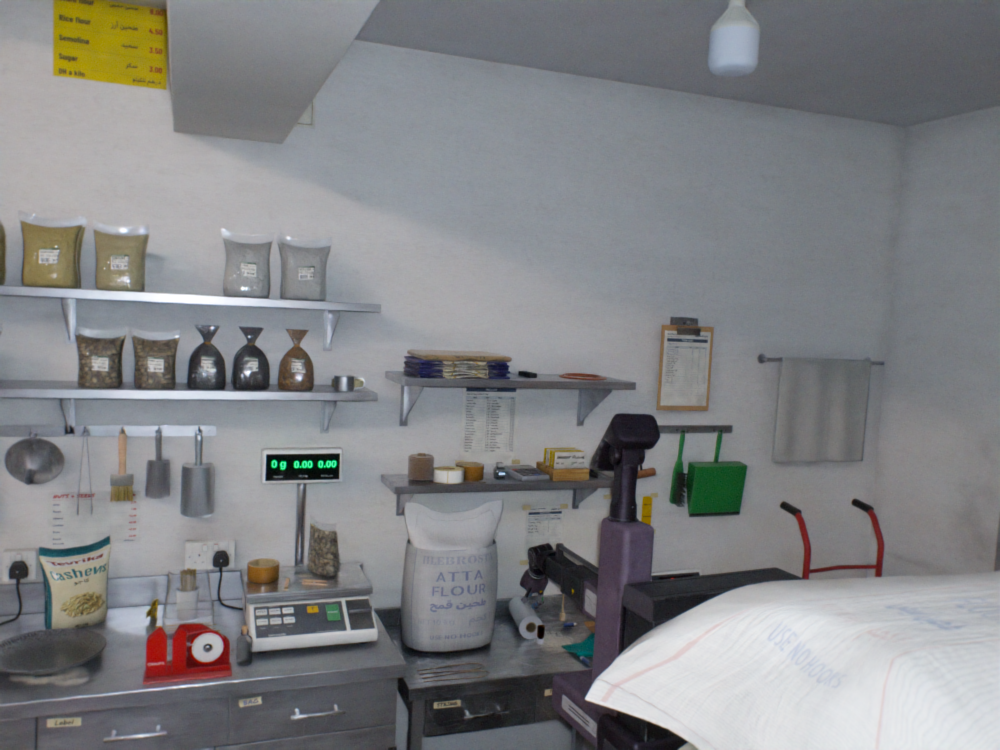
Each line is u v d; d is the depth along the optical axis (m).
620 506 1.899
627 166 3.114
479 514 2.812
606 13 2.378
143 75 2.531
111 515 2.615
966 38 2.436
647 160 3.140
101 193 2.523
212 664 2.224
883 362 3.533
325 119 2.726
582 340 3.117
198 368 2.464
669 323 3.238
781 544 3.522
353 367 2.833
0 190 2.433
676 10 2.328
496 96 2.916
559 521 3.153
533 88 2.960
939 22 2.320
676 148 3.177
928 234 3.424
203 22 1.516
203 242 2.634
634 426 1.861
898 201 3.565
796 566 3.560
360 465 2.872
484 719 2.593
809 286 3.448
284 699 2.249
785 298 3.412
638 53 2.727
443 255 2.904
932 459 3.386
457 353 2.786
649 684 1.046
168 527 2.677
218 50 1.686
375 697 2.337
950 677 0.823
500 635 2.901
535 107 2.969
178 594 2.538
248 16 1.471
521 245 2.999
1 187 2.433
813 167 3.400
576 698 2.009
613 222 3.116
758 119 3.290
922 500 3.428
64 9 2.444
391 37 2.691
